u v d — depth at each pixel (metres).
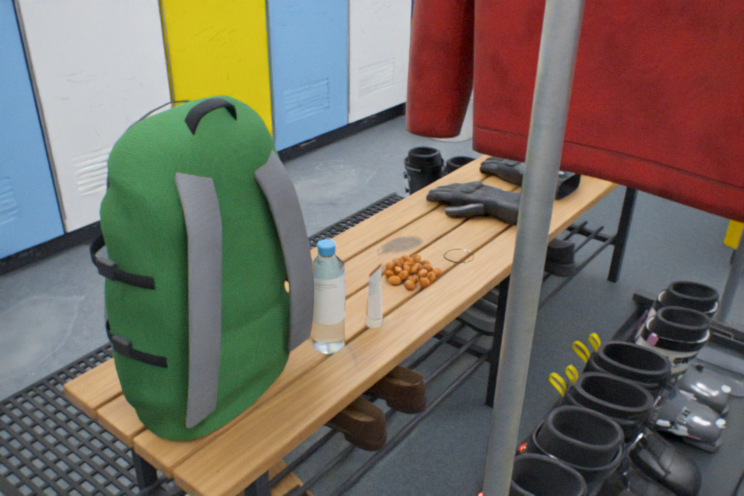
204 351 0.960
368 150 3.391
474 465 1.647
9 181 2.217
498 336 1.715
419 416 1.554
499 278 1.546
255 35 2.818
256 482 1.071
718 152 0.737
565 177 1.862
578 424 1.289
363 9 3.281
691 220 2.783
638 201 2.931
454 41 0.928
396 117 3.824
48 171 2.309
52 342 2.034
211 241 0.917
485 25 0.864
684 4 0.741
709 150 0.746
